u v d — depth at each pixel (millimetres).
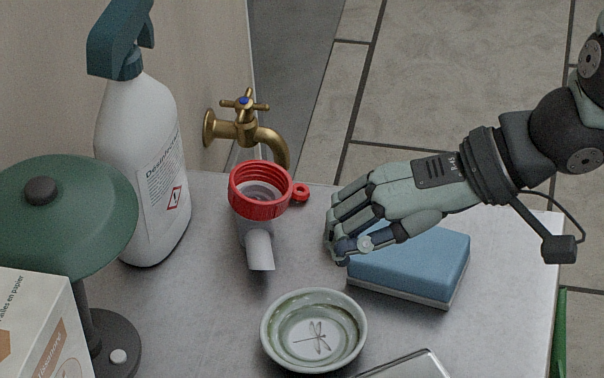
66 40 1318
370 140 2663
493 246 1283
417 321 1235
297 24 2888
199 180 1359
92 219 1053
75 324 1039
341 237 1087
